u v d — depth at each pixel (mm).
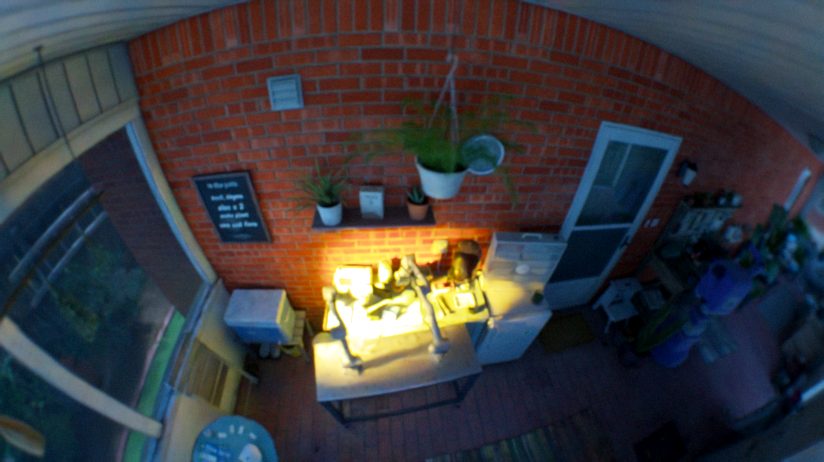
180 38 893
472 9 1028
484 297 1947
